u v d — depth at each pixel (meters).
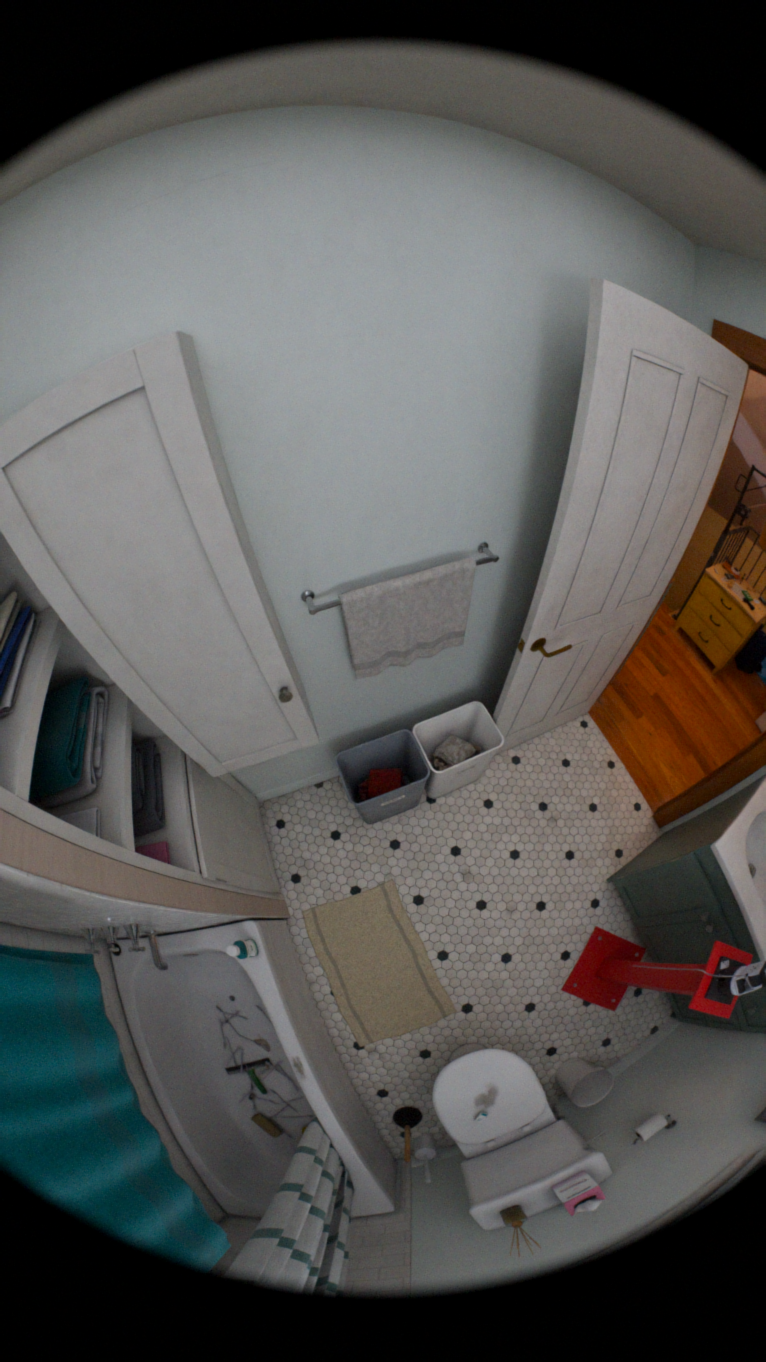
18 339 0.226
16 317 0.188
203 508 0.488
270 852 1.673
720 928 0.667
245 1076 0.840
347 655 1.230
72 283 0.210
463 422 0.738
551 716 1.786
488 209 0.304
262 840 1.577
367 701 1.485
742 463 1.631
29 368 0.286
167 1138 0.355
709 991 0.446
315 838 1.717
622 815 1.614
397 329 0.526
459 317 0.526
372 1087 0.895
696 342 0.401
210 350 0.448
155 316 0.350
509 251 0.396
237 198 0.212
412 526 0.932
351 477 0.768
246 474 0.672
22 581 0.560
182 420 0.376
